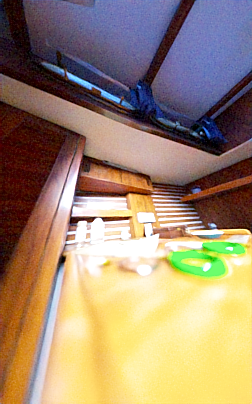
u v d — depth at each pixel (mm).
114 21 369
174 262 121
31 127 342
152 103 449
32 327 144
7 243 179
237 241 245
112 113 383
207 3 358
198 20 386
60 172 301
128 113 438
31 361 131
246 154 711
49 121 399
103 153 588
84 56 431
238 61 497
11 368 123
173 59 468
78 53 422
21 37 362
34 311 152
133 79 513
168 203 930
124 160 664
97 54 430
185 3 342
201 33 413
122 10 352
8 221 190
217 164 805
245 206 722
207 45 442
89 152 572
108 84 518
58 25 363
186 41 427
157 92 572
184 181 1075
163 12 364
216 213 862
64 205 257
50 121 399
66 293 65
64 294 66
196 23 391
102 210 553
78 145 411
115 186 648
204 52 459
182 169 835
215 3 360
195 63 487
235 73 537
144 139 518
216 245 214
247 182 618
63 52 394
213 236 318
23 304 150
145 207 764
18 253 174
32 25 357
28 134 320
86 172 545
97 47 415
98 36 392
